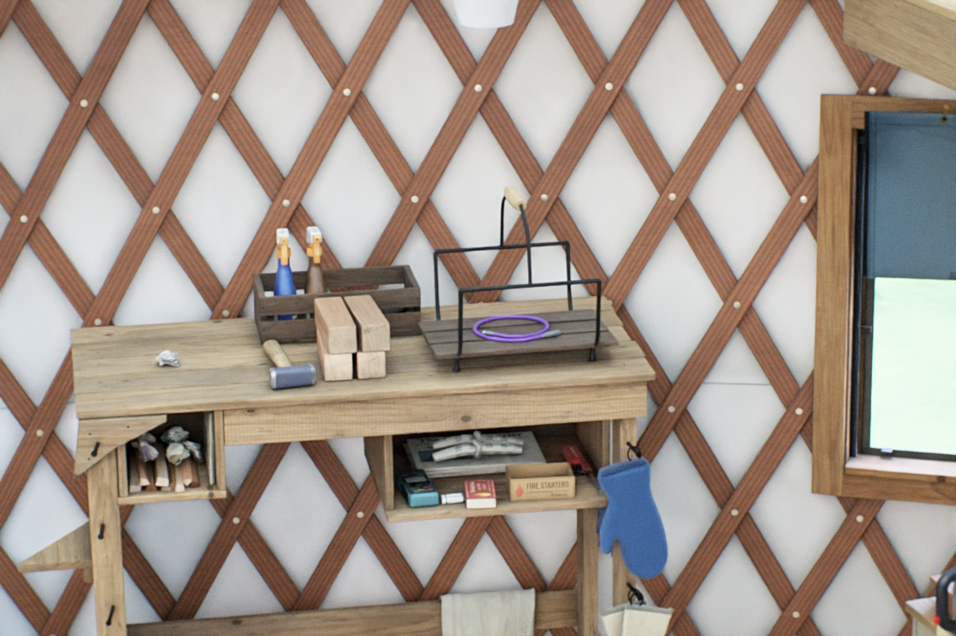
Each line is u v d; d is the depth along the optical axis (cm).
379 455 595.9
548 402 585.8
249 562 668.8
